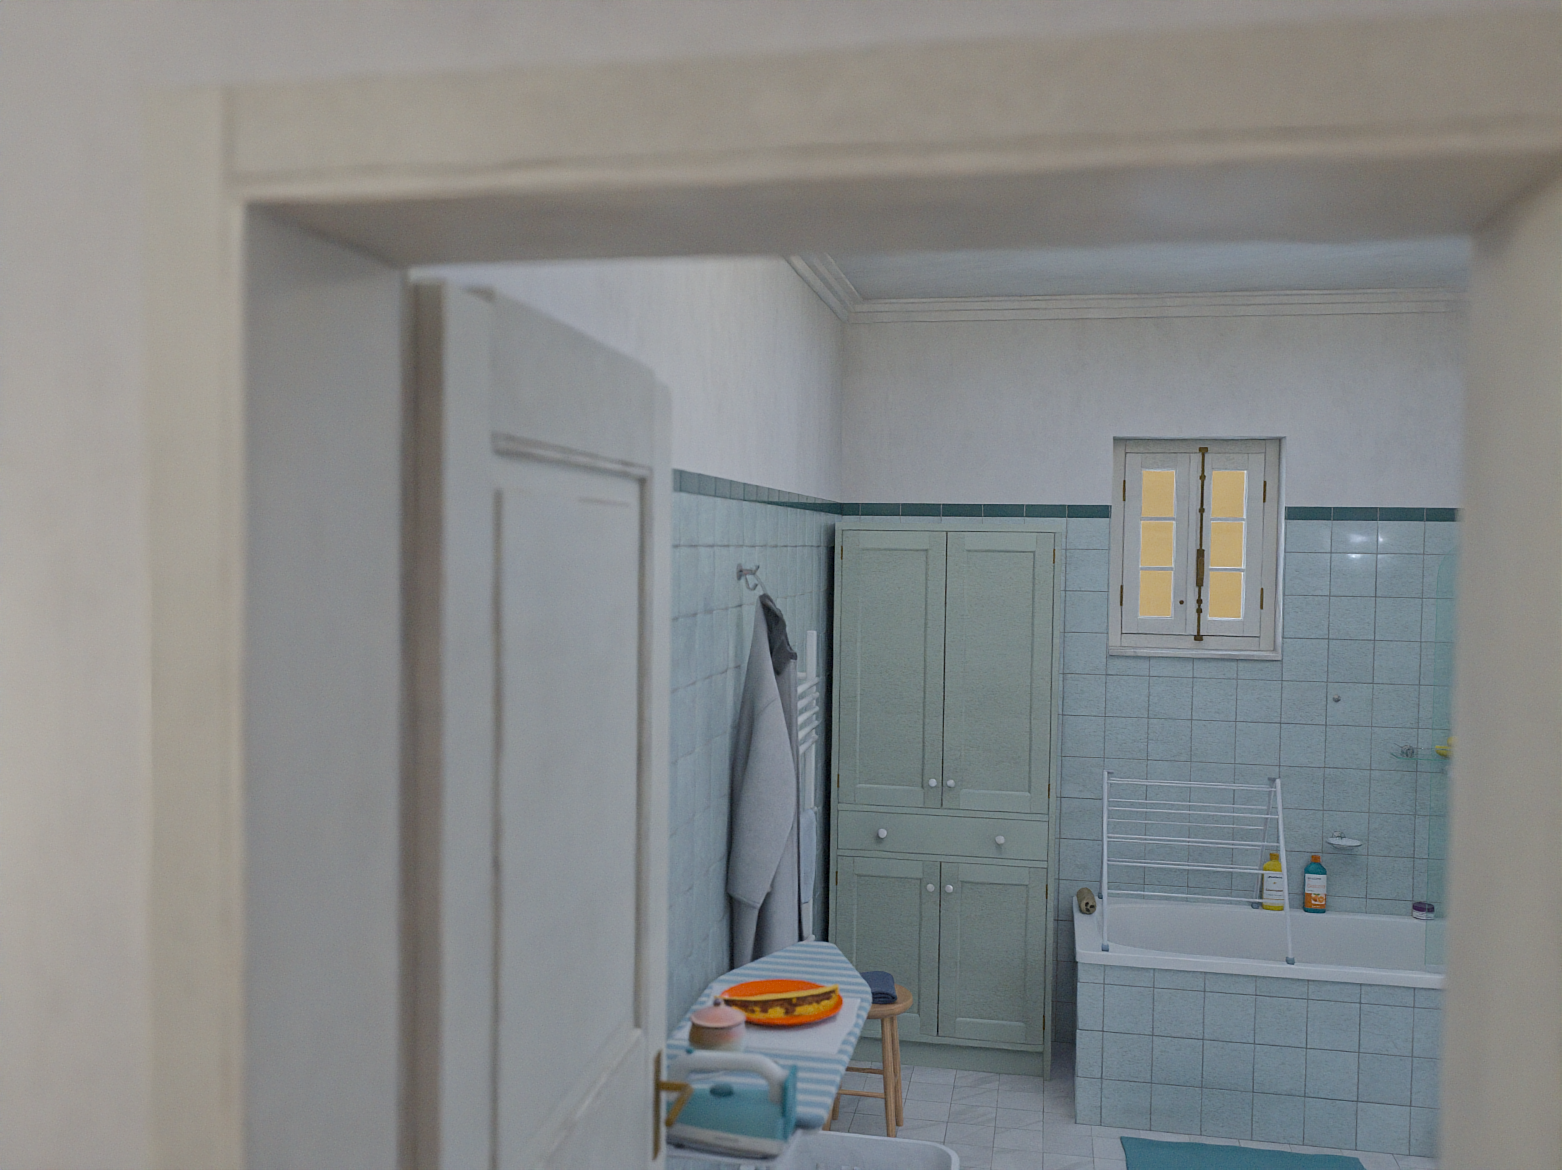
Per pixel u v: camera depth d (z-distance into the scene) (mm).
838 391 5029
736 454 3419
